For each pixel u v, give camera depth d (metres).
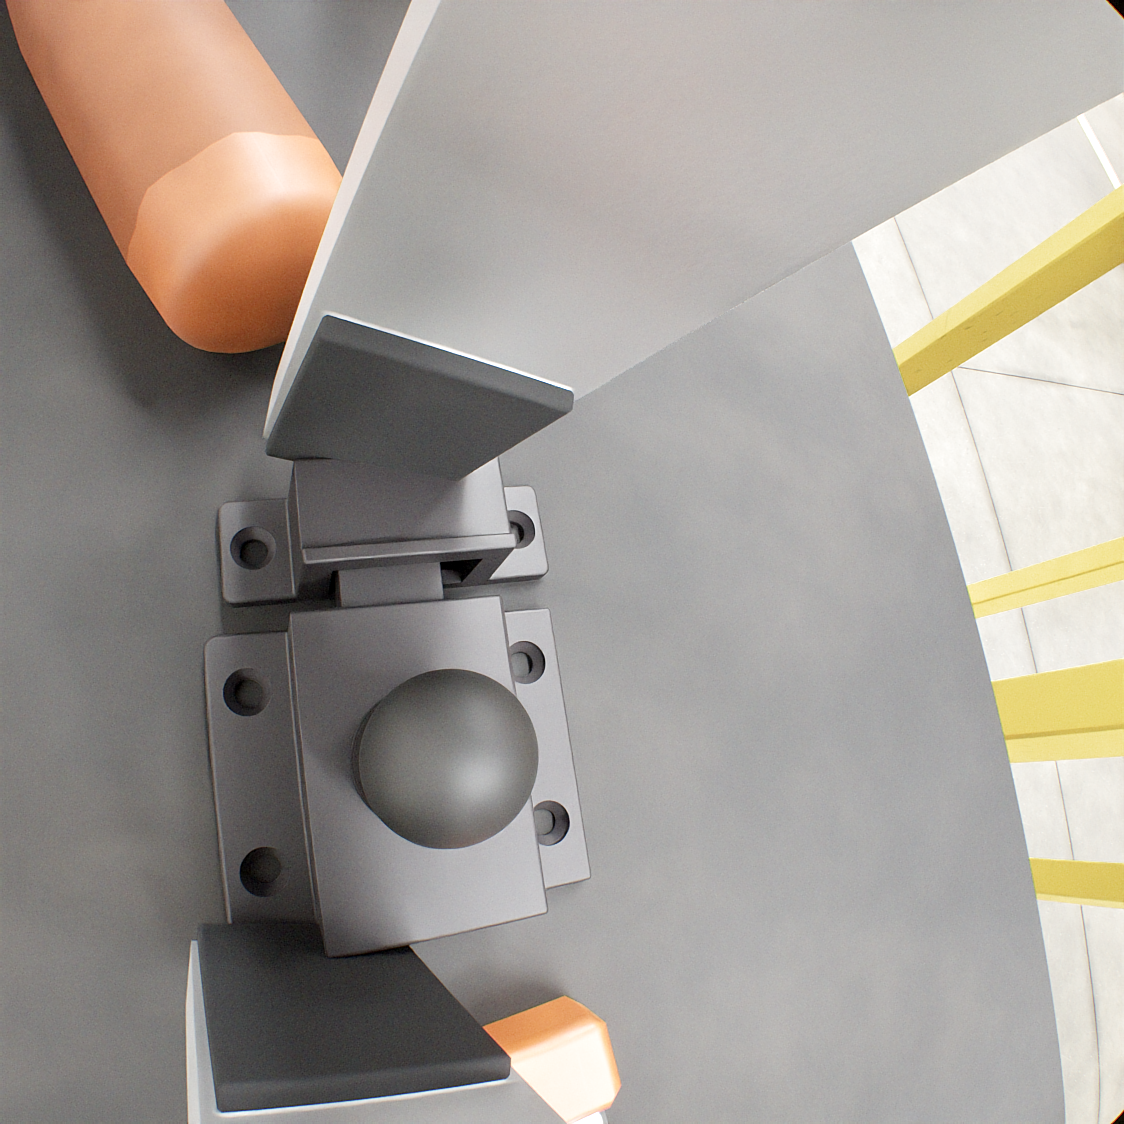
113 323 0.086
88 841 0.070
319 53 0.109
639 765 0.094
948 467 1.614
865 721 0.108
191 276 0.069
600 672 0.096
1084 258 0.347
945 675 0.117
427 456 0.071
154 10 0.068
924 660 0.116
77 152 0.074
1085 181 2.498
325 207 0.072
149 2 0.068
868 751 0.107
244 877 0.073
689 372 0.115
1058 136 2.539
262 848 0.075
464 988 0.079
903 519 0.123
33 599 0.075
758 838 0.097
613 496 0.104
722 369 0.118
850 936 0.097
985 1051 0.100
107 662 0.076
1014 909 0.109
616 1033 0.083
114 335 0.086
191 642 0.080
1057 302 0.378
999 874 0.110
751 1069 0.087
